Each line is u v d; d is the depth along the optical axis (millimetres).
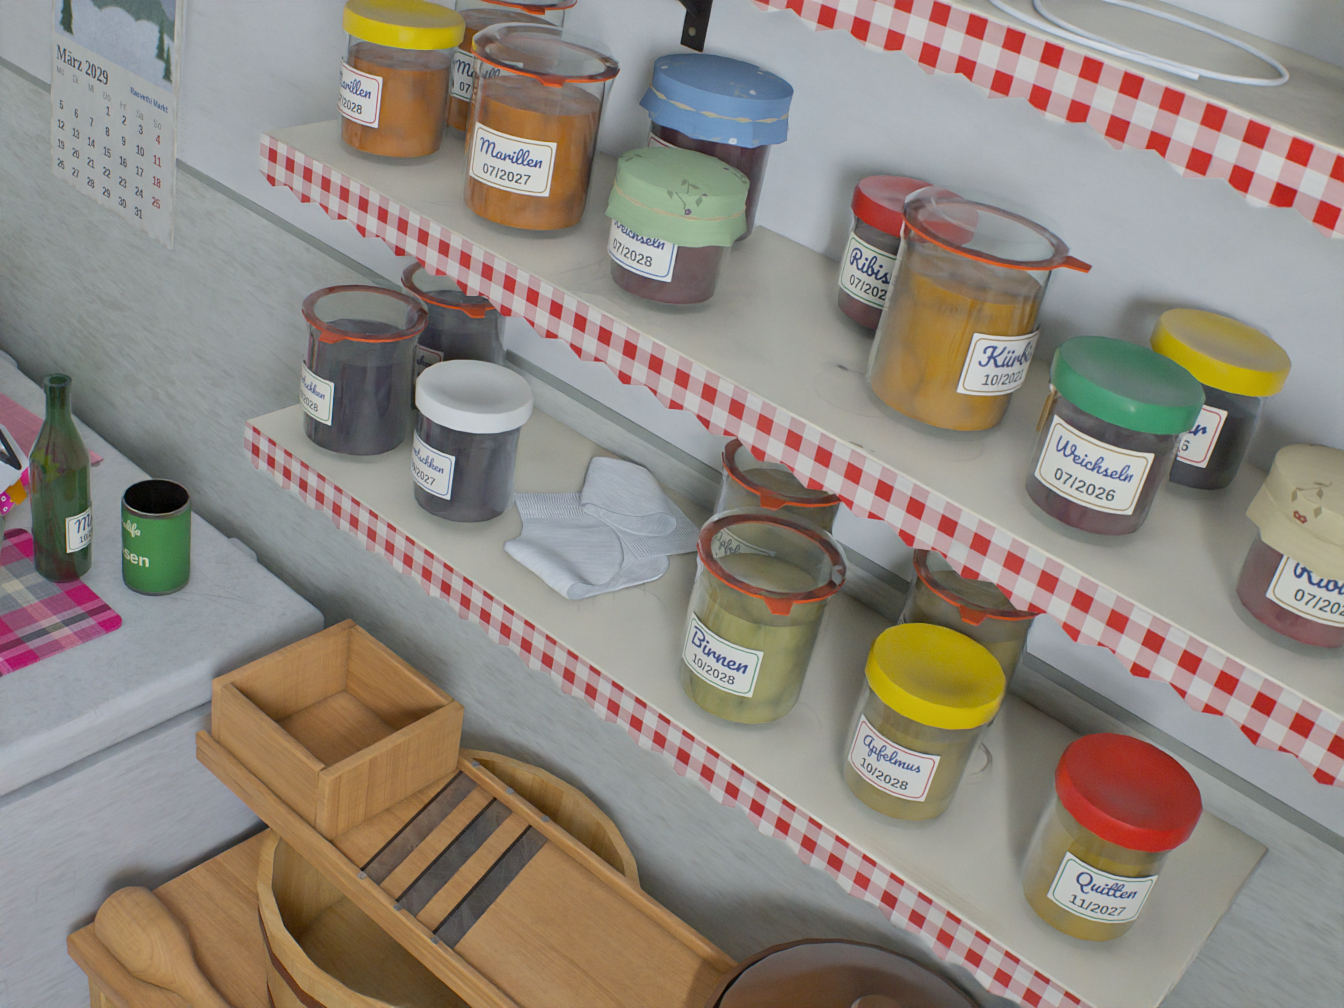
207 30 1667
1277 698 803
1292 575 809
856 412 984
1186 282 1036
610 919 1385
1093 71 765
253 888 1598
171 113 1750
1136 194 1040
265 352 1772
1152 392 854
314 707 1556
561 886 1409
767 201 1246
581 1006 1291
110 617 1576
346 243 1616
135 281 1918
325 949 1520
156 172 1806
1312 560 795
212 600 1644
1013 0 853
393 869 1384
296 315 1710
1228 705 823
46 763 1424
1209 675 826
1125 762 983
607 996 1306
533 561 1238
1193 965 1195
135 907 1452
